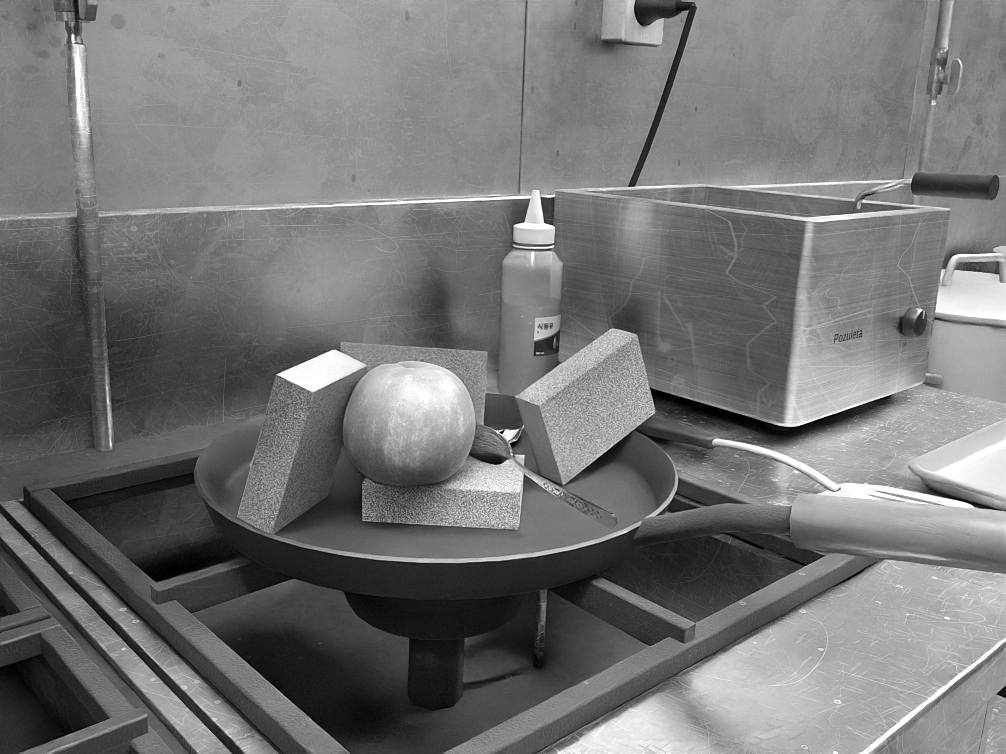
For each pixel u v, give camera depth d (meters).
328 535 0.602
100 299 0.770
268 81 0.875
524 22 1.060
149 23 0.795
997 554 0.442
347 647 0.771
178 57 0.817
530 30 1.068
